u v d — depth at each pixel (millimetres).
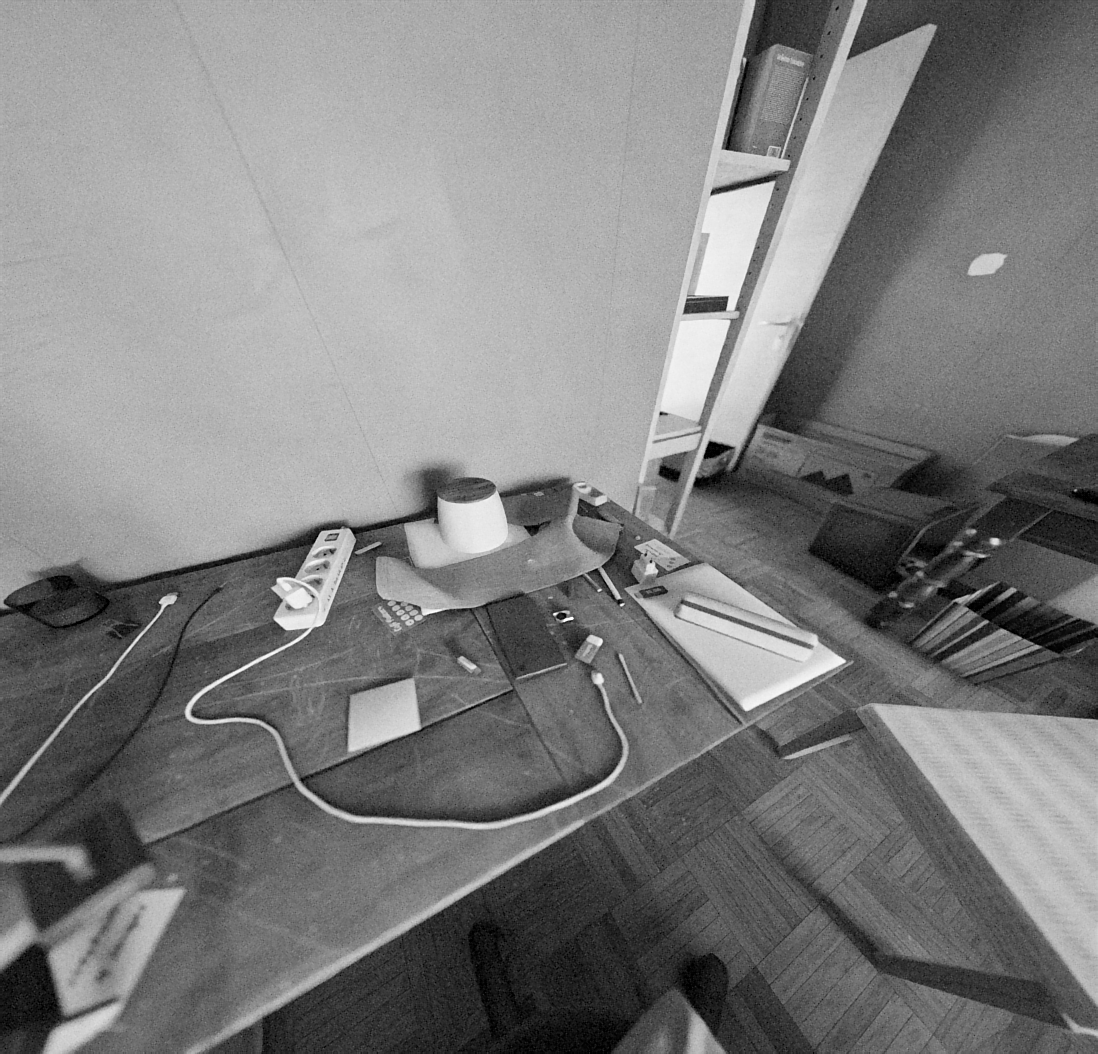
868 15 1306
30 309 427
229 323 508
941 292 1387
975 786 564
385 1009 627
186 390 536
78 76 349
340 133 441
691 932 694
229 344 523
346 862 331
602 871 769
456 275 588
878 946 675
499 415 790
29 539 571
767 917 709
